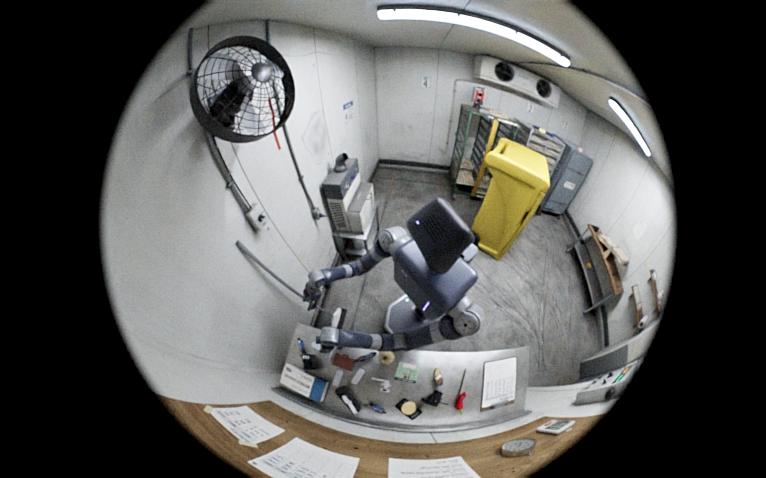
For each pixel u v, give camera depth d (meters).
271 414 0.269
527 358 0.620
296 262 1.193
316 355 0.729
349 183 1.538
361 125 2.138
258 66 0.285
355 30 0.897
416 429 0.417
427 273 0.560
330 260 1.814
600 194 1.466
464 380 0.620
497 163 1.419
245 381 0.424
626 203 0.836
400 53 1.849
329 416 0.455
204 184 0.429
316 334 0.812
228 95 0.304
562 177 1.935
